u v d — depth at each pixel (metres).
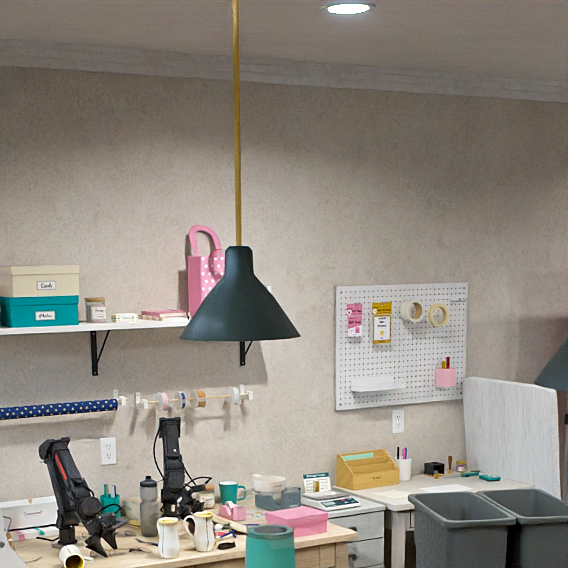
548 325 5.952
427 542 4.448
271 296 2.342
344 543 4.617
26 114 4.441
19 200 4.491
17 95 4.410
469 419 5.717
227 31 4.195
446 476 5.584
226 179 4.905
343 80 5.065
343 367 5.353
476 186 5.556
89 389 4.783
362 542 5.056
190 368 4.993
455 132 5.436
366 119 5.185
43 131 4.485
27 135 4.458
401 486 5.425
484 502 4.513
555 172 5.780
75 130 4.546
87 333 4.732
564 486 5.803
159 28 4.122
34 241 4.551
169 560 4.228
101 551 4.260
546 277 5.883
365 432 5.513
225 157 4.883
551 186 5.784
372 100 5.182
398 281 5.440
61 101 4.497
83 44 4.424
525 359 5.919
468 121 5.461
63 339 4.686
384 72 5.108
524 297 5.837
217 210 4.912
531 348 5.925
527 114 5.624
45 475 4.761
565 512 4.449
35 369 4.653
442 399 5.675
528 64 5.057
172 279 4.871
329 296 5.268
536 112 5.649
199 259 4.723
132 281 4.785
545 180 5.758
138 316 4.798
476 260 5.642
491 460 5.644
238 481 5.220
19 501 4.659
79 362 4.739
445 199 5.482
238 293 2.304
